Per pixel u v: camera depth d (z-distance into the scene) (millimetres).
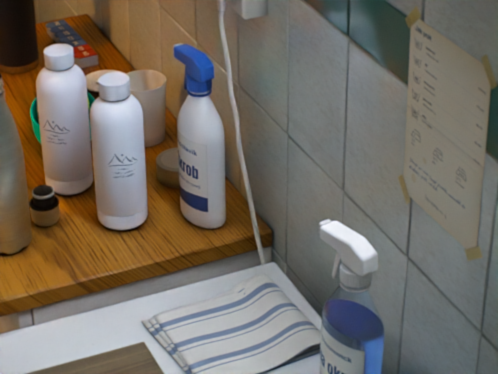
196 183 1777
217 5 1818
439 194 1356
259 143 1792
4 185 1697
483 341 1341
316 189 1650
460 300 1367
